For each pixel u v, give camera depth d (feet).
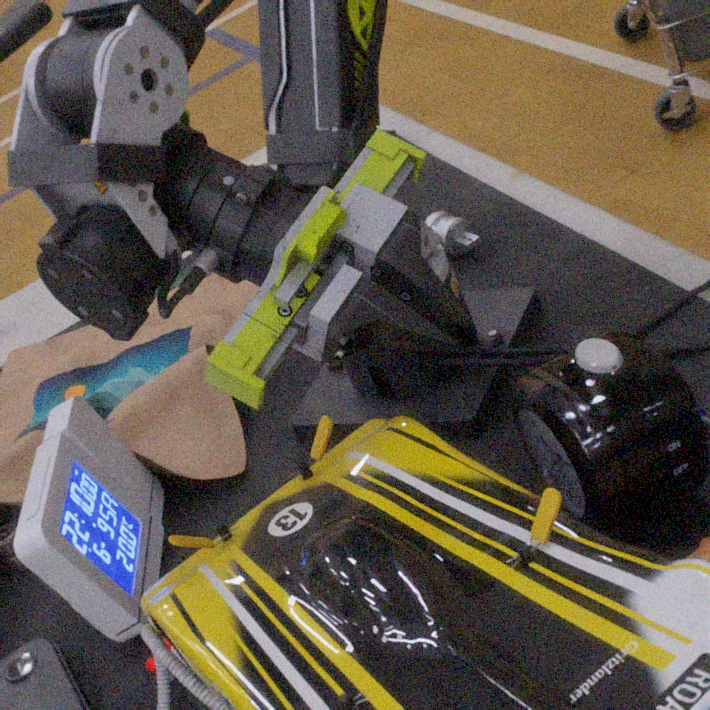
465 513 2.095
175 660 2.244
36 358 3.837
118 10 2.260
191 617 2.138
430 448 2.255
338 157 2.621
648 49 9.661
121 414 3.228
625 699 1.662
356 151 2.610
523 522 2.017
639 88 9.227
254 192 2.284
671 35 8.197
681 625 1.717
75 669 2.677
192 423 3.167
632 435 2.218
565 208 3.410
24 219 11.719
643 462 2.239
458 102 10.189
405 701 1.822
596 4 10.674
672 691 1.639
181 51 2.292
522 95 9.855
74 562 2.532
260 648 2.030
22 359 3.861
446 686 1.814
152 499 2.946
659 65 9.390
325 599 2.037
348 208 2.368
